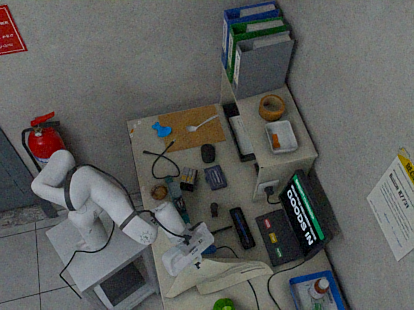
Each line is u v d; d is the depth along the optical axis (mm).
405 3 1023
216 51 1980
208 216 1912
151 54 1893
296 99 1823
